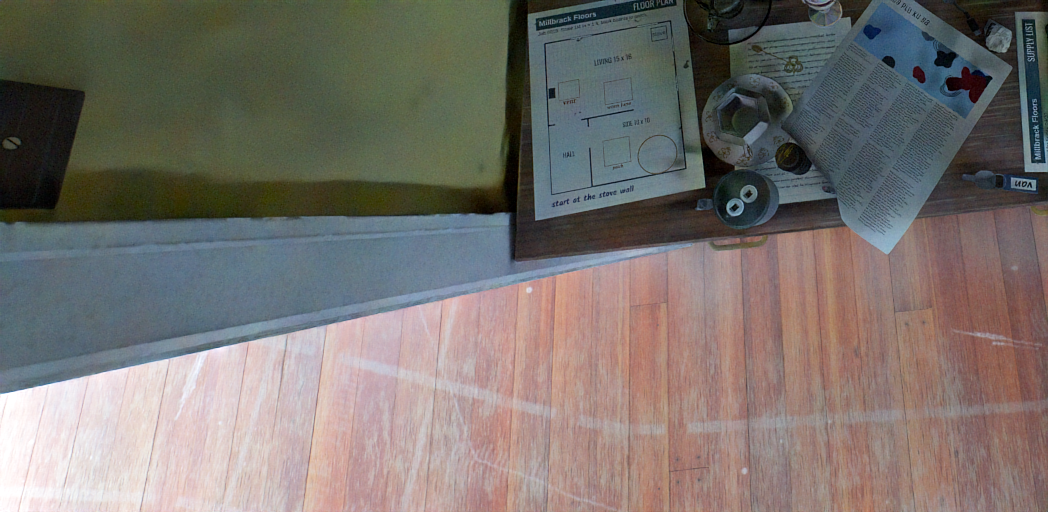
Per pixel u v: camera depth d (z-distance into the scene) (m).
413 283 0.582
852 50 0.783
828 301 1.390
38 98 0.341
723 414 1.328
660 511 1.279
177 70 0.416
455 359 1.361
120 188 0.378
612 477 1.297
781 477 1.295
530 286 1.402
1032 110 0.761
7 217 0.328
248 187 0.455
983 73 0.775
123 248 0.359
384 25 0.600
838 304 1.388
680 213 0.731
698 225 0.727
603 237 0.724
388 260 0.555
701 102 0.768
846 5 0.802
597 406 1.334
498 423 1.326
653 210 0.732
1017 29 0.790
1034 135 0.753
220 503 1.288
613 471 1.300
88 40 0.369
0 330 0.309
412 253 0.584
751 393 1.339
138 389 1.348
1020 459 1.302
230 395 1.344
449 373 1.353
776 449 1.309
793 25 0.794
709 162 0.747
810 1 0.703
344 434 1.322
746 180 0.671
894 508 1.278
